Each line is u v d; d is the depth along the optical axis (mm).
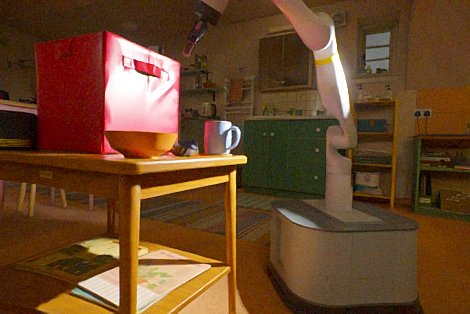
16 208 2008
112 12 3407
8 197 2504
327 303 828
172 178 591
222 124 757
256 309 901
